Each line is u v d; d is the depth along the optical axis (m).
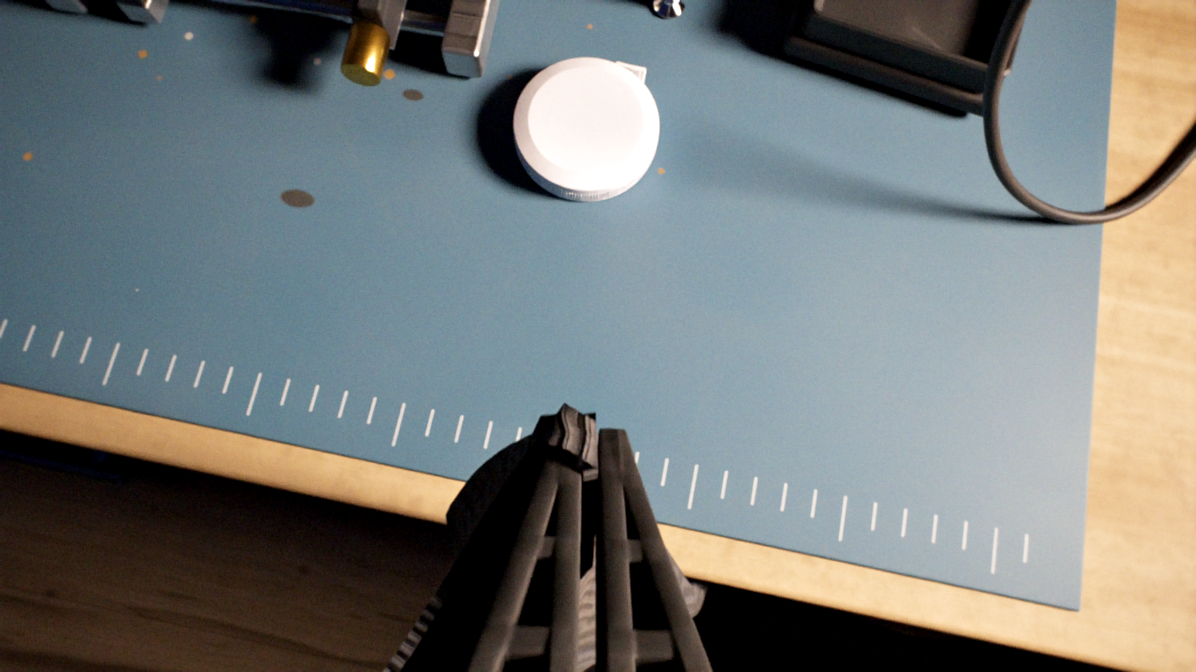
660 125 0.294
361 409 0.268
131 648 0.979
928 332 0.277
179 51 0.298
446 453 0.265
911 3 0.290
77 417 0.268
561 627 0.080
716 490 0.264
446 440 0.266
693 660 0.077
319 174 0.287
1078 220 0.280
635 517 0.096
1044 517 0.263
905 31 0.287
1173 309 0.283
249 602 0.993
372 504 0.263
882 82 0.292
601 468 0.106
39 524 1.011
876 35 0.275
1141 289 0.284
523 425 0.267
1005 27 0.203
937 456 0.267
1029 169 0.292
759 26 0.304
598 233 0.284
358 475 0.265
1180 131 0.299
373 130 0.291
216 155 0.288
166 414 0.266
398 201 0.285
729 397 0.271
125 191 0.284
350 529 1.016
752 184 0.289
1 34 0.298
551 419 0.113
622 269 0.281
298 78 0.296
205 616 0.989
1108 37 0.305
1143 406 0.275
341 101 0.294
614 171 0.275
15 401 0.269
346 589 0.999
